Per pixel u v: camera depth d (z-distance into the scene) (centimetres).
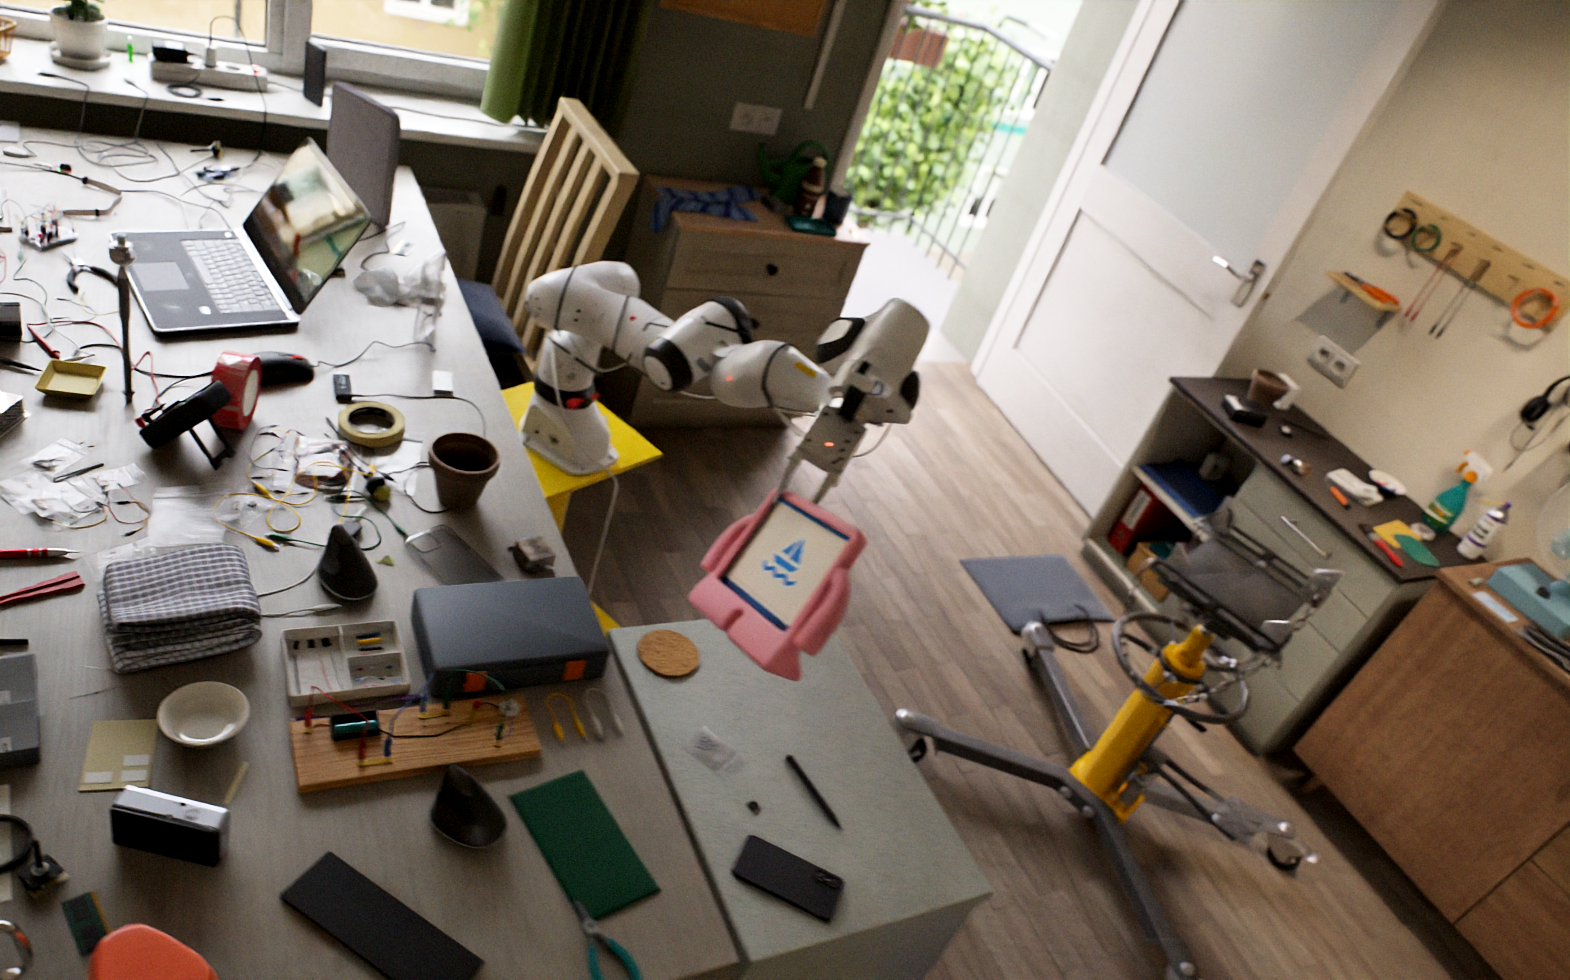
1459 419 294.7
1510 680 244.8
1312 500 285.8
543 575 170.6
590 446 220.7
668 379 185.9
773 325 339.2
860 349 153.2
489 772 138.4
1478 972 265.5
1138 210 368.4
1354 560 276.8
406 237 245.4
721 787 154.0
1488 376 287.7
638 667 167.9
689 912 130.9
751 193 333.7
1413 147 303.1
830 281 337.9
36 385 167.3
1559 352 272.6
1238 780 297.1
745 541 152.1
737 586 147.6
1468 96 289.7
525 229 280.8
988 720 286.7
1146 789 268.8
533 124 300.4
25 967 98.8
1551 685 237.4
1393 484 306.8
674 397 341.7
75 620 137.5
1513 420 282.6
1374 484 303.5
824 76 329.3
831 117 339.6
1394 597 271.1
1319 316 330.0
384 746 131.2
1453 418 296.0
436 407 197.4
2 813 115.0
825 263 332.5
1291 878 272.7
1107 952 237.4
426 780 134.6
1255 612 225.5
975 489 380.1
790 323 341.4
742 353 180.6
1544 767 239.0
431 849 127.3
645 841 137.2
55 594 139.7
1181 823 276.9
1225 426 308.8
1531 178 276.9
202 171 238.9
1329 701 300.7
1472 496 292.2
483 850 129.3
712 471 340.7
